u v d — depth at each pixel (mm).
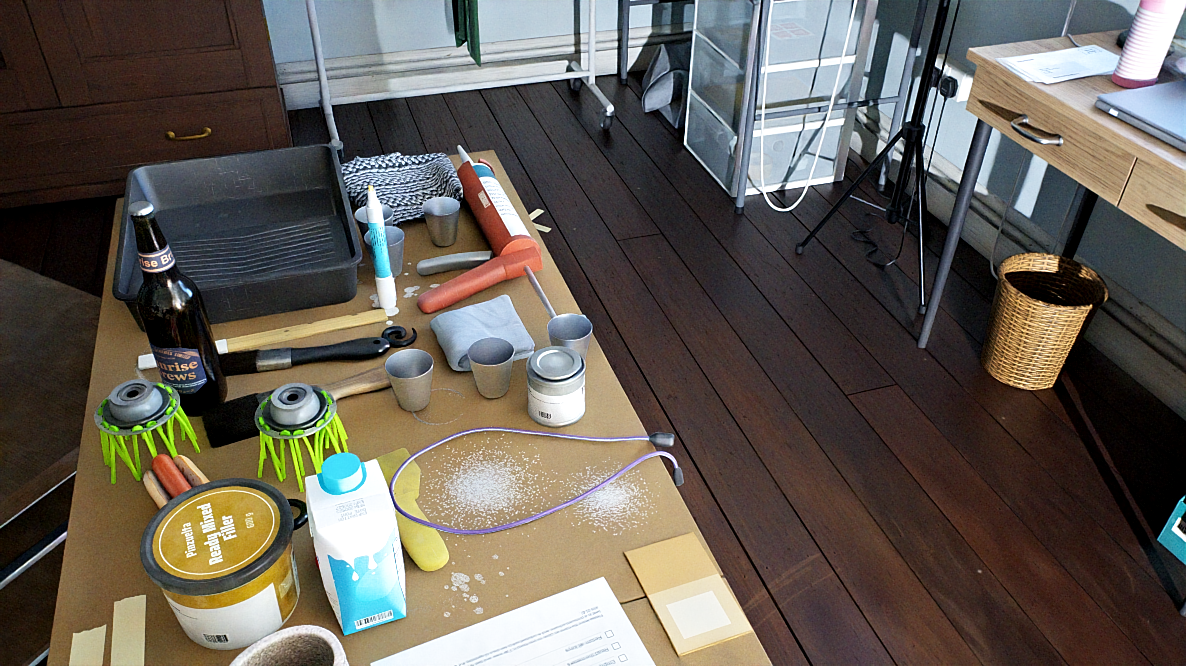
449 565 847
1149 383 2190
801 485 1948
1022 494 1936
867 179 3018
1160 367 2153
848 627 1675
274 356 1062
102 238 2688
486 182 1309
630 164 3092
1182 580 1768
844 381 2219
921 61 2798
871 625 1679
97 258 2605
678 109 3360
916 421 2110
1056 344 2100
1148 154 1537
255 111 2769
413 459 953
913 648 1642
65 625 794
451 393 1035
